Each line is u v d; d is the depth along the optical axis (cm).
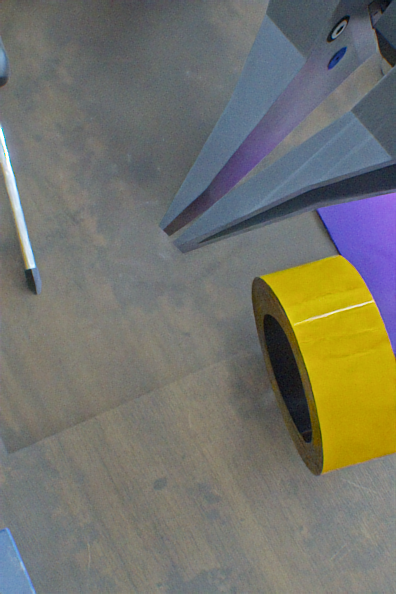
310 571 72.2
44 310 74.2
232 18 78.6
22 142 76.1
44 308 74.2
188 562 71.9
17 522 71.7
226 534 72.3
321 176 39.9
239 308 74.9
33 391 73.2
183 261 75.3
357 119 39.7
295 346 66.3
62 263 74.8
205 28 78.3
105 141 76.5
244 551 72.2
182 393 73.7
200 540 72.1
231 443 73.3
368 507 73.1
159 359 74.0
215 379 74.0
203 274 75.2
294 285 67.7
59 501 72.1
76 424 73.0
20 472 72.3
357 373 65.5
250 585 71.8
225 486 72.8
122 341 74.1
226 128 40.7
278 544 72.4
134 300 74.6
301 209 42.3
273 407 73.9
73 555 71.5
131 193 75.9
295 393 72.4
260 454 73.3
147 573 71.6
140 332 74.3
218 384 74.0
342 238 75.9
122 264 75.0
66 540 71.7
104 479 72.5
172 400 73.6
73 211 75.5
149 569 71.6
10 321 73.9
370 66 78.5
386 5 41.1
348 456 67.2
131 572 71.5
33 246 74.9
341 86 78.1
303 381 66.6
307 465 70.8
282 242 75.9
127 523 72.1
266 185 40.4
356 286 67.0
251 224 42.0
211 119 77.2
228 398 73.8
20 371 73.4
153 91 77.3
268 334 72.5
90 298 74.5
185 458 73.0
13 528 71.6
